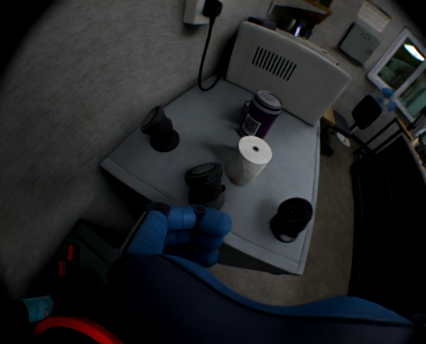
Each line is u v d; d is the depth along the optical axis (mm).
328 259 1159
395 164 1374
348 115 2177
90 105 172
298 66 351
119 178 246
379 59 1288
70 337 104
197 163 301
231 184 297
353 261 1201
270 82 427
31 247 135
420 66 924
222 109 403
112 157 261
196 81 432
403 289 613
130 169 260
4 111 61
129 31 150
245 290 918
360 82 1674
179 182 273
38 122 107
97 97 176
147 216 61
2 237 83
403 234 897
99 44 126
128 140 288
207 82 462
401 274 684
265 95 283
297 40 471
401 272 693
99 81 163
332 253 1197
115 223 399
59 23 65
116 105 221
